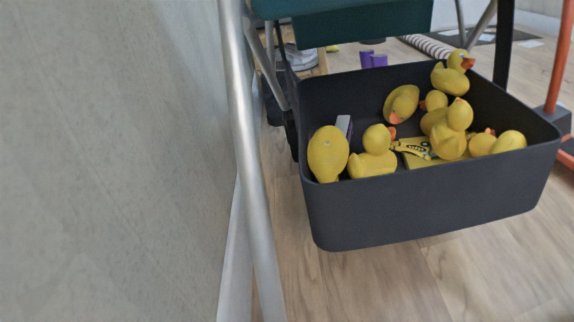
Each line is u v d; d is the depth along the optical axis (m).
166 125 0.331
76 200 0.165
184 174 0.358
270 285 0.222
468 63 0.431
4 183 0.111
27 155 0.130
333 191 0.287
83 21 0.195
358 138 0.551
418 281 0.435
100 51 0.217
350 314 0.418
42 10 0.148
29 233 0.121
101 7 0.221
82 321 0.138
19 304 0.100
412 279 0.442
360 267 0.493
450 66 0.465
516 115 0.342
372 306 0.420
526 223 0.451
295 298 0.468
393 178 0.275
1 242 0.101
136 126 0.263
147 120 0.287
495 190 0.280
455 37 1.627
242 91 0.229
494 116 0.403
